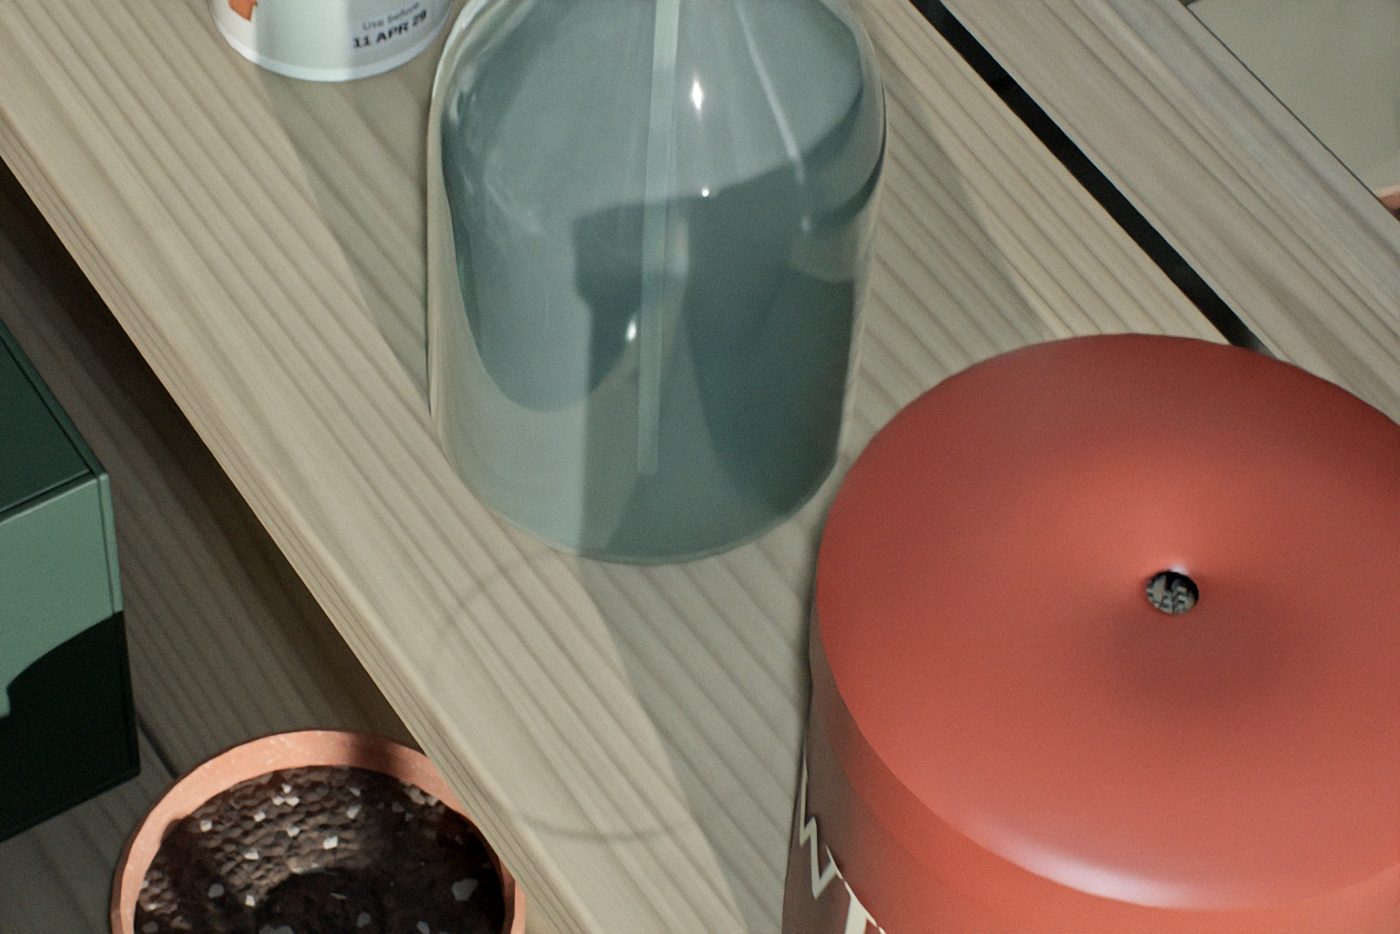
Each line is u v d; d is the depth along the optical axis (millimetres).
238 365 740
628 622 704
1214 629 570
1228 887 546
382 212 766
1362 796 554
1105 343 607
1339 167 685
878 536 582
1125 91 714
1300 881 547
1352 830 551
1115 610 572
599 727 689
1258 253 696
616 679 696
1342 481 590
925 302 754
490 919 1144
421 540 715
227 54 792
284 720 1310
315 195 768
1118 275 760
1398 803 554
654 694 694
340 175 772
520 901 1133
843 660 569
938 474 589
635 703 693
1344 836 550
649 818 677
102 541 1185
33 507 1153
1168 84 700
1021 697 563
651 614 705
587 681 696
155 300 750
